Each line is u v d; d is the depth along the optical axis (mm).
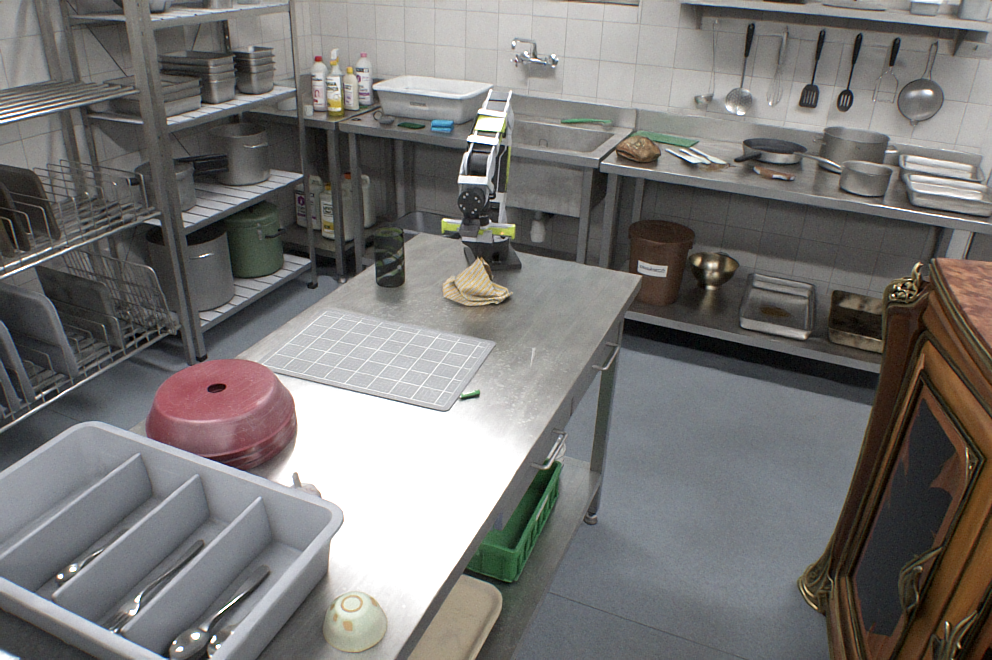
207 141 3591
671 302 3407
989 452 1272
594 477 2309
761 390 3191
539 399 1500
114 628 960
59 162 2874
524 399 1498
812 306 3317
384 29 3944
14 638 950
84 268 3093
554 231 4056
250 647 914
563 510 2173
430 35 3855
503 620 1815
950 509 1391
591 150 3615
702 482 2640
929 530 1466
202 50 3427
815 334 3193
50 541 1027
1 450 2658
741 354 3463
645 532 2410
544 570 1964
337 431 1384
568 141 3643
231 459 1255
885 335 1796
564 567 2266
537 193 3368
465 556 1134
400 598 1042
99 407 2923
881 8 2829
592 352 1674
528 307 1863
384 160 4297
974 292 1470
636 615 2109
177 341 3407
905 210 2669
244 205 3301
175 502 1085
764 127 3369
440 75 3930
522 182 3374
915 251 3351
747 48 3238
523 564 1962
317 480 1259
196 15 2807
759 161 3176
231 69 3127
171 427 1243
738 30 3257
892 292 1733
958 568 1331
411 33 3892
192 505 1121
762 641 2036
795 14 3141
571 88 3679
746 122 3396
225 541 1020
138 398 2989
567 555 2311
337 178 3741
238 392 1315
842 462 2760
